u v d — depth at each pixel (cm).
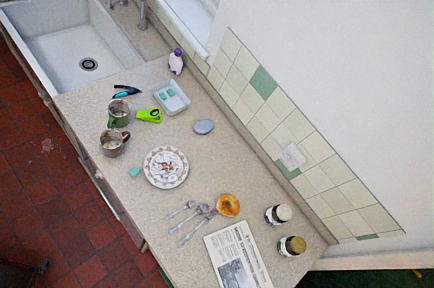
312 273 185.9
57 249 161.7
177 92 124.4
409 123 68.7
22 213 164.0
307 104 90.3
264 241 108.4
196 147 116.9
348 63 73.2
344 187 94.5
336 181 96.0
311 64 81.9
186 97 120.6
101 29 150.2
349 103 78.6
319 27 74.5
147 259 173.8
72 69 142.4
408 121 68.7
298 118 95.3
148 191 103.0
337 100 81.1
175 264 95.2
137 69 124.6
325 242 116.3
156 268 173.1
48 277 154.9
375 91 71.3
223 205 106.0
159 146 108.3
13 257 153.9
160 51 132.9
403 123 69.8
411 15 57.9
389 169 79.1
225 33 102.5
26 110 190.1
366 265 103.5
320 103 86.2
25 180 171.8
